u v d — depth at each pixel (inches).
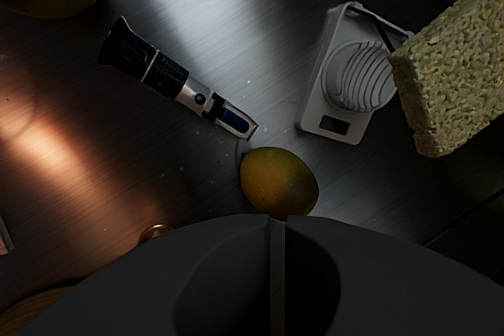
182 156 10.83
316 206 13.98
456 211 17.65
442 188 16.49
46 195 9.81
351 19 10.53
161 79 8.41
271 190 9.39
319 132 11.83
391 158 14.43
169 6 9.01
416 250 2.14
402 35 11.22
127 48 7.85
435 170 15.77
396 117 13.58
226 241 2.32
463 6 6.32
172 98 8.91
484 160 16.74
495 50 6.66
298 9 10.32
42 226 10.13
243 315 2.72
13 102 8.63
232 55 10.12
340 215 14.72
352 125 12.25
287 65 10.91
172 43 9.38
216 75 10.18
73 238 10.62
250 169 9.92
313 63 11.23
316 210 14.07
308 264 2.45
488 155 16.69
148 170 10.60
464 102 6.96
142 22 8.92
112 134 9.76
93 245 10.96
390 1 11.38
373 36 11.07
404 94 6.98
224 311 2.37
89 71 8.93
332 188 13.89
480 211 18.13
